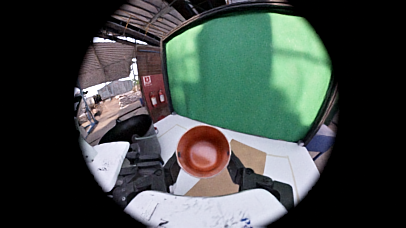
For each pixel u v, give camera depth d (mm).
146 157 77
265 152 306
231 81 412
